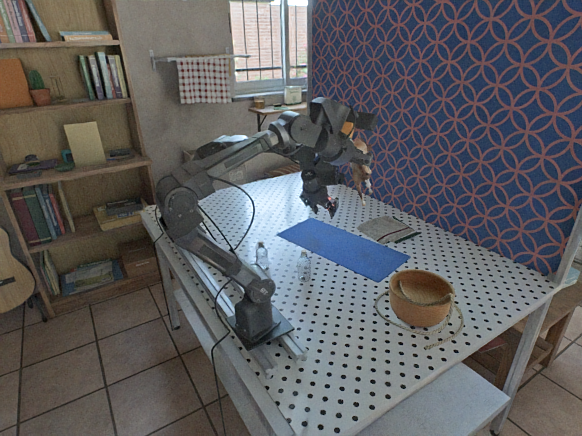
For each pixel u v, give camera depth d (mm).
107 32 1799
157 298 2185
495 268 1144
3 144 1889
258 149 690
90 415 1495
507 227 1168
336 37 1613
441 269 1146
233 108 2509
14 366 1734
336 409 718
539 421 1426
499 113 1099
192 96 2068
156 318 2028
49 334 1927
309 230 1399
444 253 1231
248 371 810
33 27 1781
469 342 868
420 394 1293
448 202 1336
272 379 786
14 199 1772
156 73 2171
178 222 644
